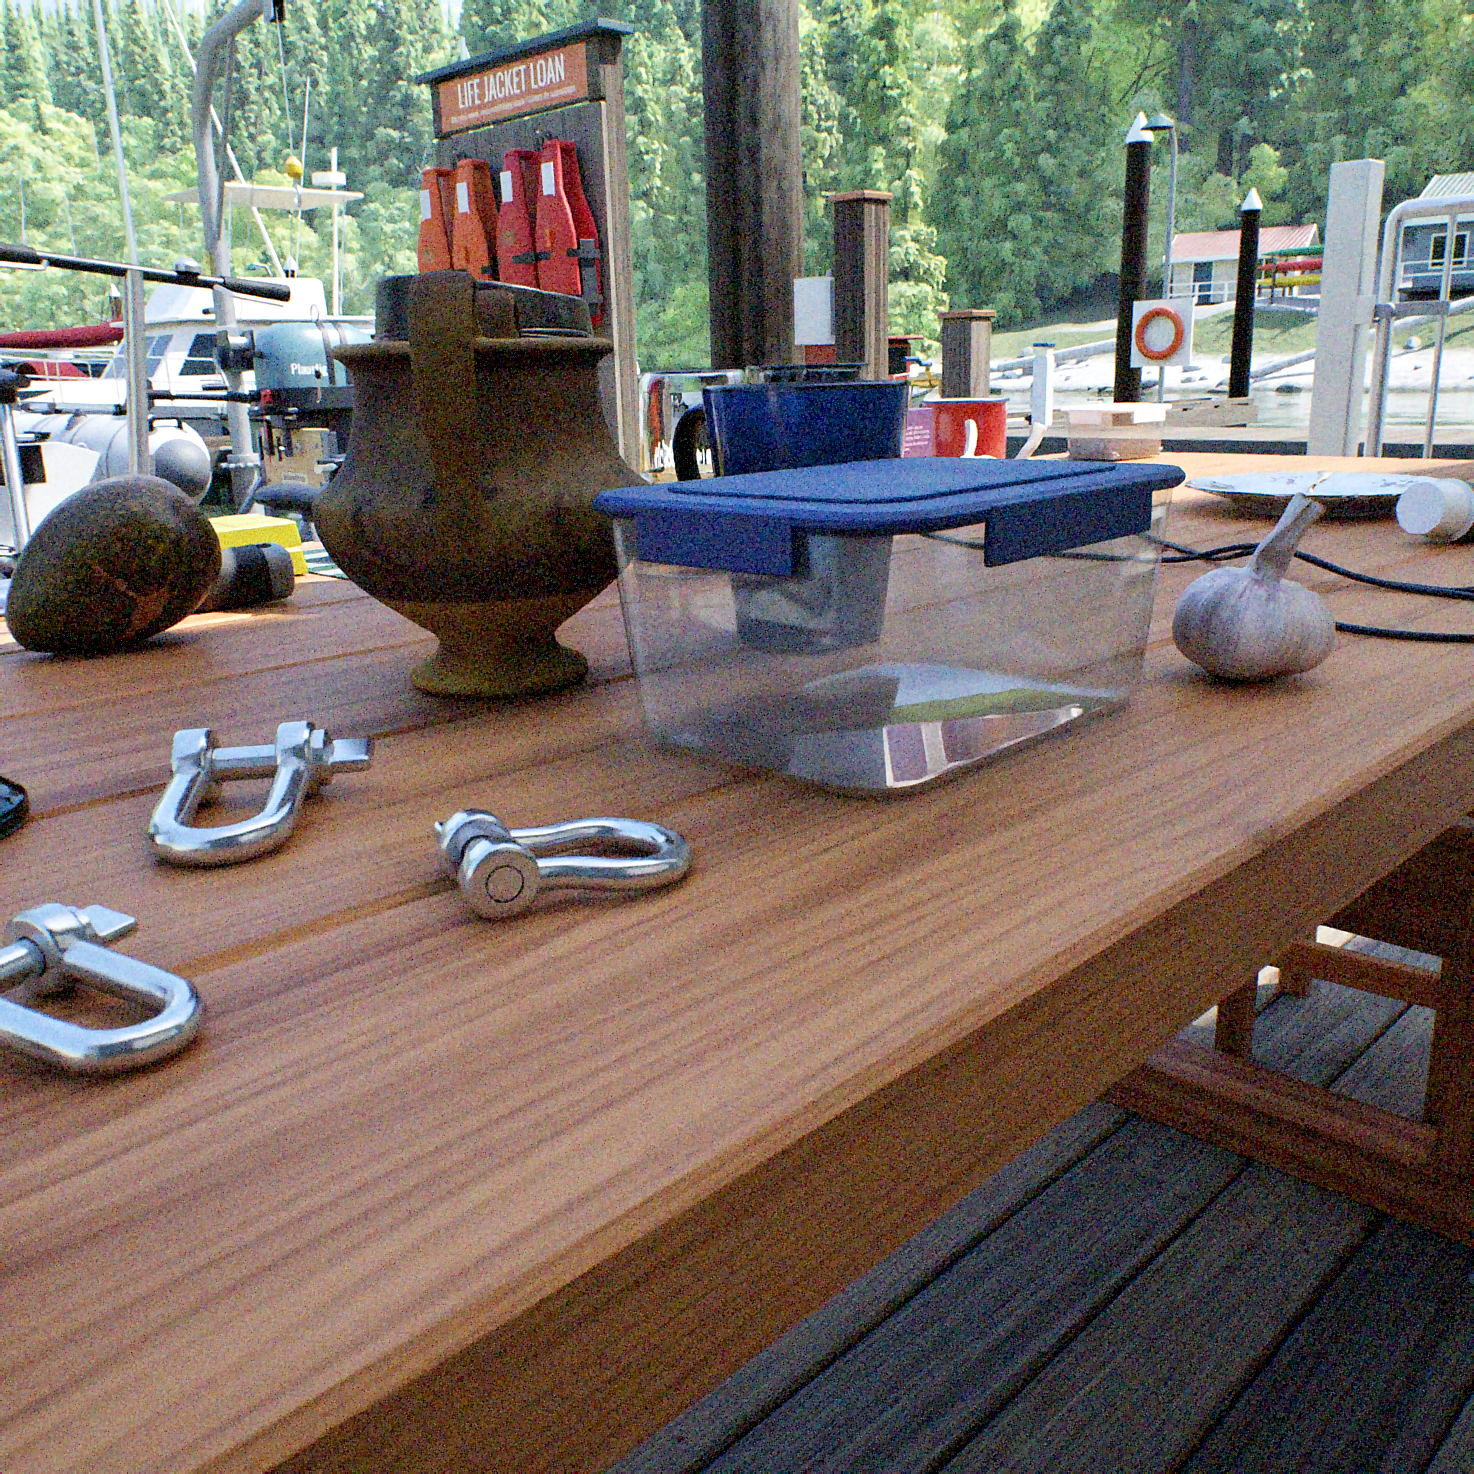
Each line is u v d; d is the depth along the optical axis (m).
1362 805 0.376
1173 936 0.300
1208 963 0.317
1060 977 0.265
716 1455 1.108
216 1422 0.153
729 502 0.362
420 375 0.417
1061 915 0.286
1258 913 0.334
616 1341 0.189
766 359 4.301
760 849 0.331
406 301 0.662
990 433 1.301
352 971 0.269
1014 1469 1.077
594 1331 0.185
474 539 0.440
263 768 0.375
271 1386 0.159
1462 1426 1.106
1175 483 0.426
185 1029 0.236
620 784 0.386
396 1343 0.165
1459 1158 1.317
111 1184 0.200
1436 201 2.606
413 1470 0.166
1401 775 0.396
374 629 0.634
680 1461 1.094
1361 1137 1.395
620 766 0.403
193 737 0.369
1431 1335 1.210
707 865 0.321
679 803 0.370
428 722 0.463
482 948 0.278
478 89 4.367
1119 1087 1.584
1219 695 0.467
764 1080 0.223
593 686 0.513
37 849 0.345
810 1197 0.217
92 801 0.385
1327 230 2.736
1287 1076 1.517
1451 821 0.442
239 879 0.320
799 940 0.278
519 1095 0.221
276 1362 0.162
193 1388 0.159
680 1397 0.201
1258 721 0.433
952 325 3.188
